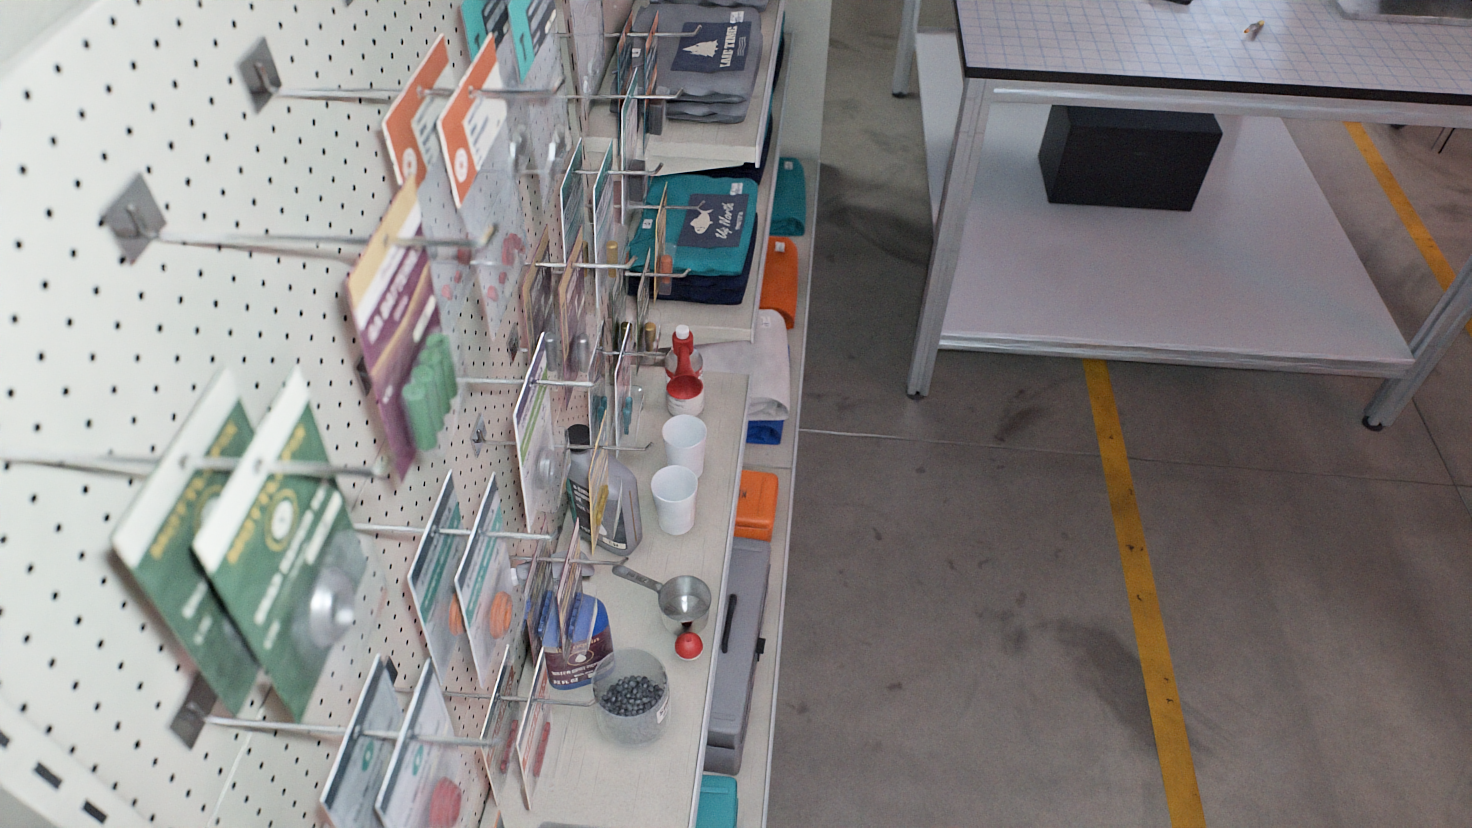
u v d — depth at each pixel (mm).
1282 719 1813
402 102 614
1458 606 1981
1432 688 1857
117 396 535
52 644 500
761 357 2066
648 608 1496
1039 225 2458
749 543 1708
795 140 2791
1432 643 1923
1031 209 2504
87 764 533
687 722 1371
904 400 2364
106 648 541
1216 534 2100
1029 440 2279
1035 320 2214
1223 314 2234
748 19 1637
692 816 1278
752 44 1588
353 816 637
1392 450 2268
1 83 441
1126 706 1829
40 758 484
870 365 2445
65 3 585
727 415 1770
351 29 763
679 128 1525
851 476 2201
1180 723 1806
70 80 482
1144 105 1755
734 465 1690
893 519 2121
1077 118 2374
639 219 1990
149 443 565
